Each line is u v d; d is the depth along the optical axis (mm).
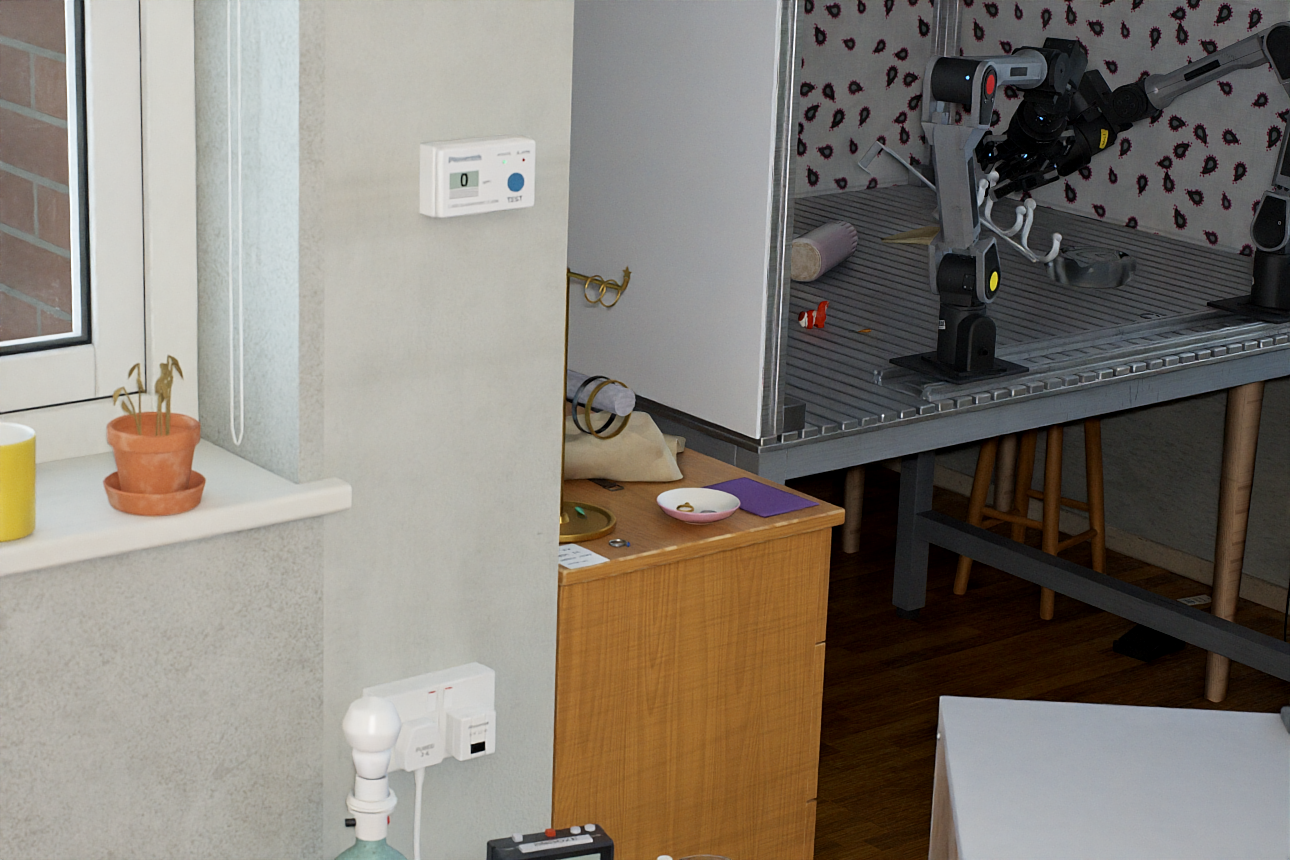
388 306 2764
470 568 2912
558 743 3075
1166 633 4866
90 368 2819
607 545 3097
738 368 3501
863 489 5770
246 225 2755
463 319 2826
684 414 3620
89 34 2729
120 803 2709
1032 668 5175
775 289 3464
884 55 5073
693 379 3578
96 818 2696
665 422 3665
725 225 3480
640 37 3560
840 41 4996
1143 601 4898
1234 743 2608
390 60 2694
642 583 3095
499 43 2770
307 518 2765
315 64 2642
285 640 2785
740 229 3457
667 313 3601
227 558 2717
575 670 3064
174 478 2641
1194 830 2411
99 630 2646
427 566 2875
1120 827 2412
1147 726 2642
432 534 2869
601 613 3068
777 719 3285
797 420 3535
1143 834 2399
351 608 2827
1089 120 4280
